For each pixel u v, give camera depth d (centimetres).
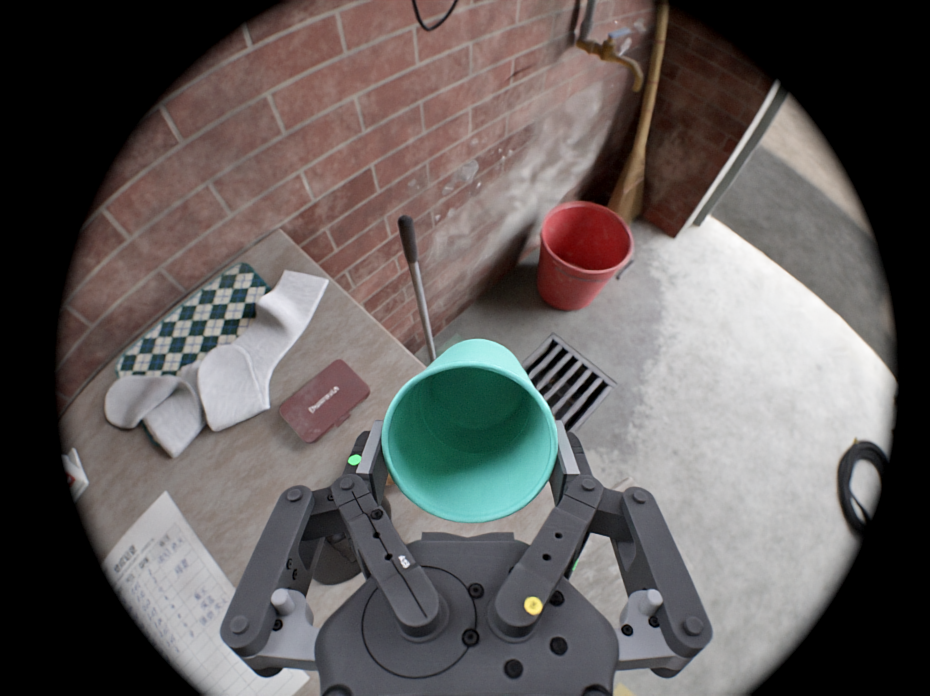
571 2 65.2
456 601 10.0
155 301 48.2
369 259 79.4
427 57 54.2
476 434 24.6
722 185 138.2
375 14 42.9
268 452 42.7
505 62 66.8
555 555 10.7
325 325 49.4
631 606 10.4
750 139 117.7
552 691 8.0
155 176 37.5
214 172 43.2
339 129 52.7
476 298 139.2
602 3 71.1
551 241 135.6
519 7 58.2
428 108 62.2
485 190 94.4
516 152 92.4
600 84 97.4
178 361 46.6
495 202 102.2
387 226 76.5
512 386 24.6
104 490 39.8
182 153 38.3
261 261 53.3
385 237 78.4
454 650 8.8
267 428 43.8
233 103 38.9
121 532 38.0
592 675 8.3
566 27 70.5
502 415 25.2
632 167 128.2
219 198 46.2
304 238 62.4
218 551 38.2
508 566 11.0
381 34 45.9
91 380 46.3
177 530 38.7
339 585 37.5
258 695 32.6
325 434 43.7
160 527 38.7
